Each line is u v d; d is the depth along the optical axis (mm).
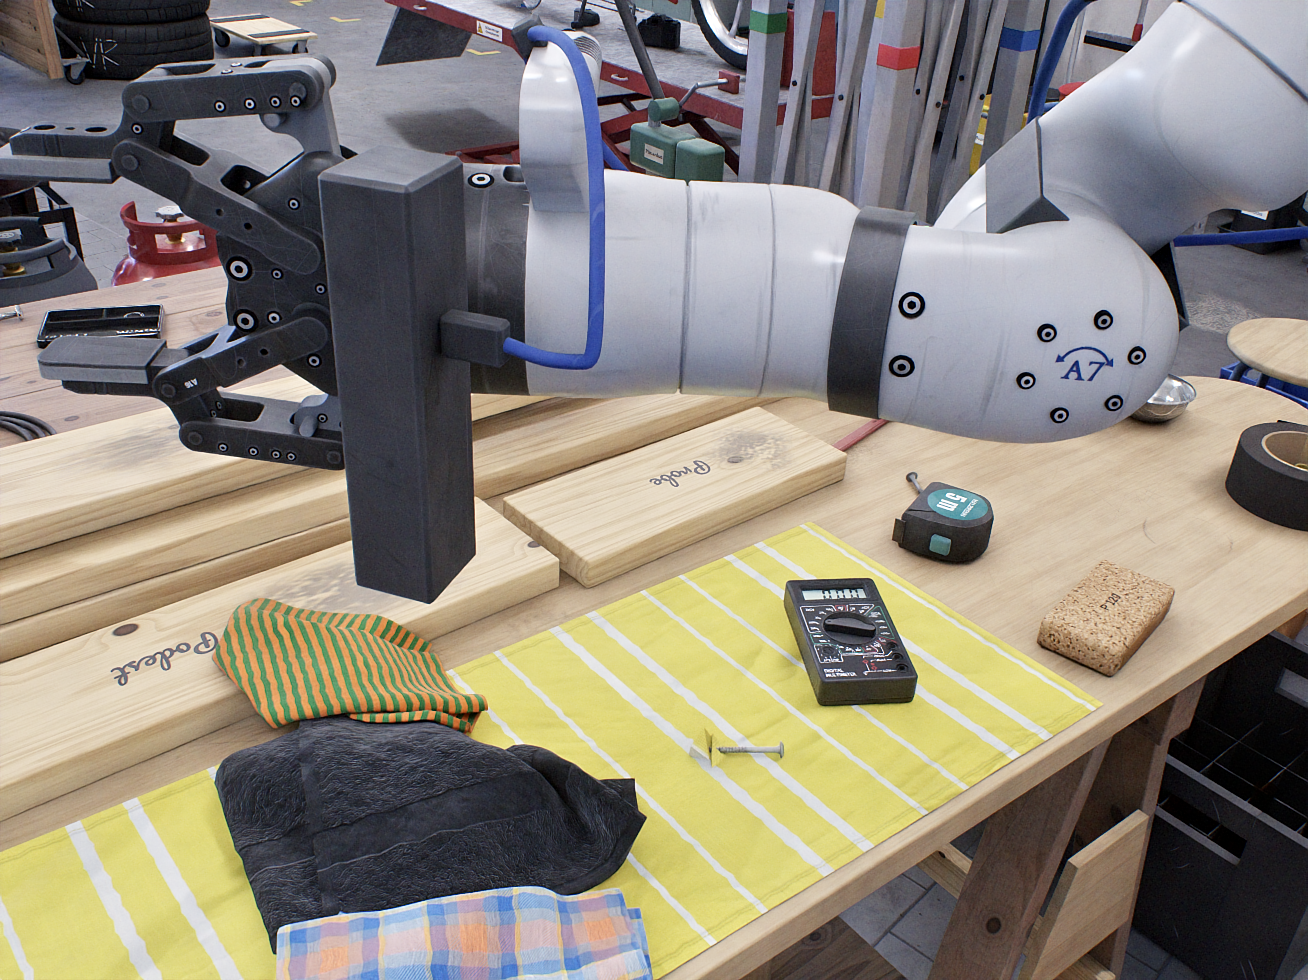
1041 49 5058
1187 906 1657
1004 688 919
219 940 700
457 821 737
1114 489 1178
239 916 714
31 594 893
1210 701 1945
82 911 713
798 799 813
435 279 325
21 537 914
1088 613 961
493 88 5688
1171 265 433
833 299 386
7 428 1241
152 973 680
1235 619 1007
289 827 756
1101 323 370
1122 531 1115
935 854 1476
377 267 316
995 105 1961
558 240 383
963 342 383
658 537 1033
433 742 779
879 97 1792
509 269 382
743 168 2060
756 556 1054
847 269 384
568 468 1161
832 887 753
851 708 892
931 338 385
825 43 3471
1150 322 375
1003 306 375
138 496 956
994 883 1120
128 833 764
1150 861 1682
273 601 915
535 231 383
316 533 1017
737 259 386
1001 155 424
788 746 855
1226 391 2152
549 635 949
